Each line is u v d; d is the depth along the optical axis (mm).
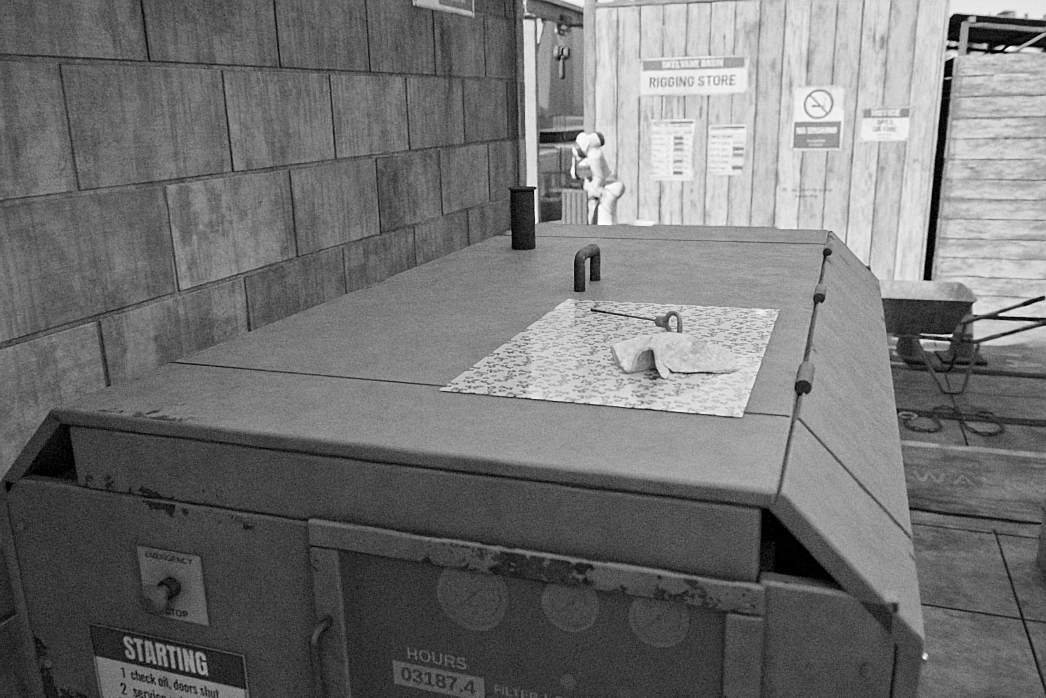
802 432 1055
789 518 883
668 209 7752
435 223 3084
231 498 1117
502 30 3536
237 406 1168
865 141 7094
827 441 1098
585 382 1226
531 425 1074
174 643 1214
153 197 1823
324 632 1108
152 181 1818
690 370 1253
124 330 1774
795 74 7135
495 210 3603
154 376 1309
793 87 7162
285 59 2209
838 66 7019
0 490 1253
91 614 1258
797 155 7291
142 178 1791
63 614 1278
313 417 1120
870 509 1038
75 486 1208
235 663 1186
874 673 897
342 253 2533
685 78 7416
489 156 3501
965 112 6902
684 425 1062
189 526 1152
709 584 917
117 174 1729
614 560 961
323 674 1127
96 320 1711
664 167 7665
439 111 3050
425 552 1025
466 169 3299
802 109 7183
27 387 1569
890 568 946
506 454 987
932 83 6837
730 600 914
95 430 1165
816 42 7026
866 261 7331
